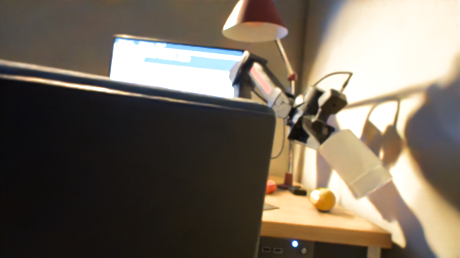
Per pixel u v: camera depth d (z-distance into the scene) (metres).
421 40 0.464
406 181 0.464
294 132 0.551
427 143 0.427
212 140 0.286
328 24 0.915
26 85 0.233
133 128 0.262
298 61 1.181
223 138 0.290
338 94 0.553
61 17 1.166
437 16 0.434
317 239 0.452
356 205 0.616
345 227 0.459
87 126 0.250
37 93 0.235
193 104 0.279
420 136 0.443
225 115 0.288
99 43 1.164
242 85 0.862
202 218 0.291
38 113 0.237
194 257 0.293
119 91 0.271
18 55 1.153
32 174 0.240
